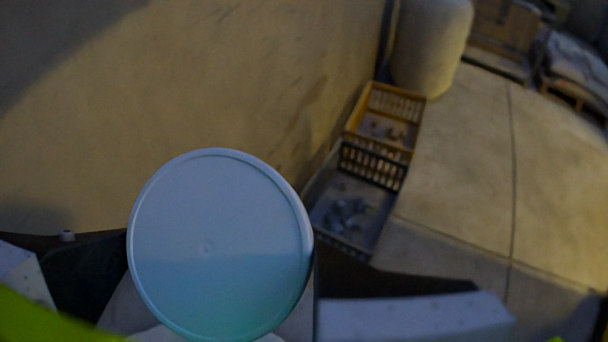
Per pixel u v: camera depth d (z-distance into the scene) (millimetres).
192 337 91
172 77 372
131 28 279
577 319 769
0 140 172
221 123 521
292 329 347
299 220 97
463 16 1180
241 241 98
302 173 1078
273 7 524
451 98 1670
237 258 97
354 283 63
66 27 203
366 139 1174
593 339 675
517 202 1177
